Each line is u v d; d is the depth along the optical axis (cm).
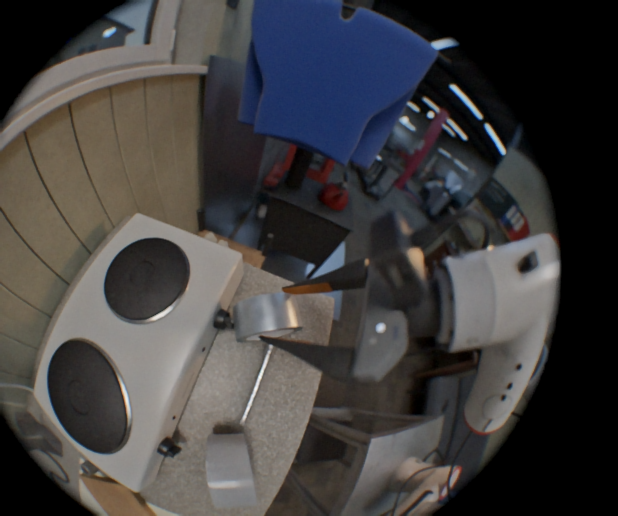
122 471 7.2
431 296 9.2
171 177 51.5
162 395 16.4
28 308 13.1
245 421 21.2
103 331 18.2
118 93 15.9
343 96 32.5
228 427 20.9
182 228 74.8
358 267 18.3
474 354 51.3
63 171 15.4
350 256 173.1
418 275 7.2
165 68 18.9
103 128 18.9
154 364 18.3
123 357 17.4
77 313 17.8
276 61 28.4
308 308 35.4
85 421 9.3
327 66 25.9
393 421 48.4
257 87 40.7
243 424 20.9
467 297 6.0
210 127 51.5
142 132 29.8
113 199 32.4
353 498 13.9
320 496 48.3
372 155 48.7
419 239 7.7
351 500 13.5
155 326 20.9
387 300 12.8
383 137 41.3
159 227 29.8
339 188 92.1
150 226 29.5
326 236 104.3
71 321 16.8
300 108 40.4
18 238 9.4
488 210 82.2
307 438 63.1
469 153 294.8
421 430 25.4
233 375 26.0
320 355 14.2
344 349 13.0
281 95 38.0
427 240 7.3
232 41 27.1
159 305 21.7
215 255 29.0
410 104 397.7
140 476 8.0
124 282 22.0
